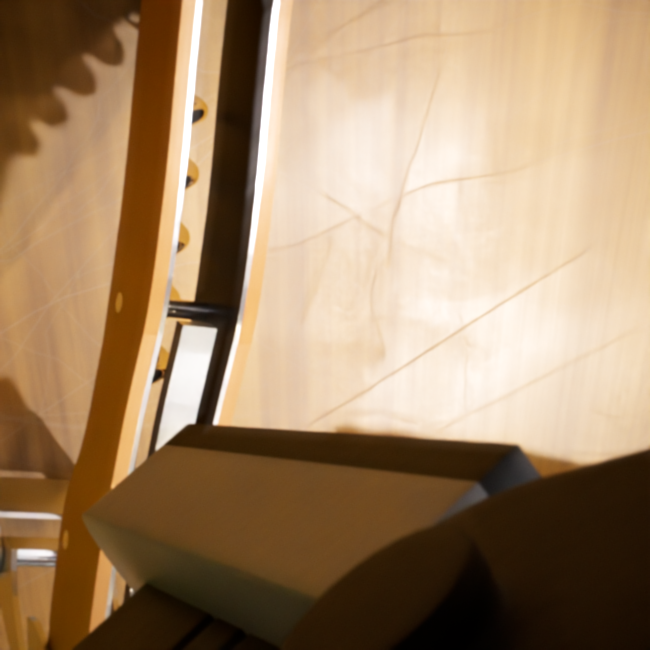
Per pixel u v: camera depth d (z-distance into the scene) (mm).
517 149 229
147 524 59
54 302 220
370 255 233
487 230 237
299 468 52
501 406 264
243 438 61
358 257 232
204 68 203
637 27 221
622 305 258
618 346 264
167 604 63
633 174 239
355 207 226
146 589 67
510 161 230
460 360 254
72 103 200
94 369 230
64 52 195
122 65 199
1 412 230
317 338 240
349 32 206
